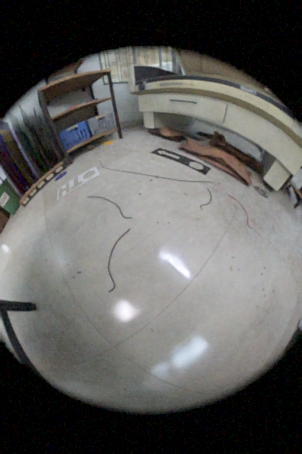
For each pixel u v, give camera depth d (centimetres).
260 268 29.7
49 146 68.4
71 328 23.5
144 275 33.4
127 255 36.6
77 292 30.6
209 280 31.1
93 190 52.7
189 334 23.3
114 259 36.1
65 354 16.0
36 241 40.6
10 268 32.0
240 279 29.5
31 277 31.5
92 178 57.9
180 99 45.5
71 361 14.6
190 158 63.5
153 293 30.7
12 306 11.9
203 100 36.1
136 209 45.0
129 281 32.7
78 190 54.4
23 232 44.4
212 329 22.9
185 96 40.6
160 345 22.1
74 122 68.6
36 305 25.3
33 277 31.6
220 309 25.9
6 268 31.5
